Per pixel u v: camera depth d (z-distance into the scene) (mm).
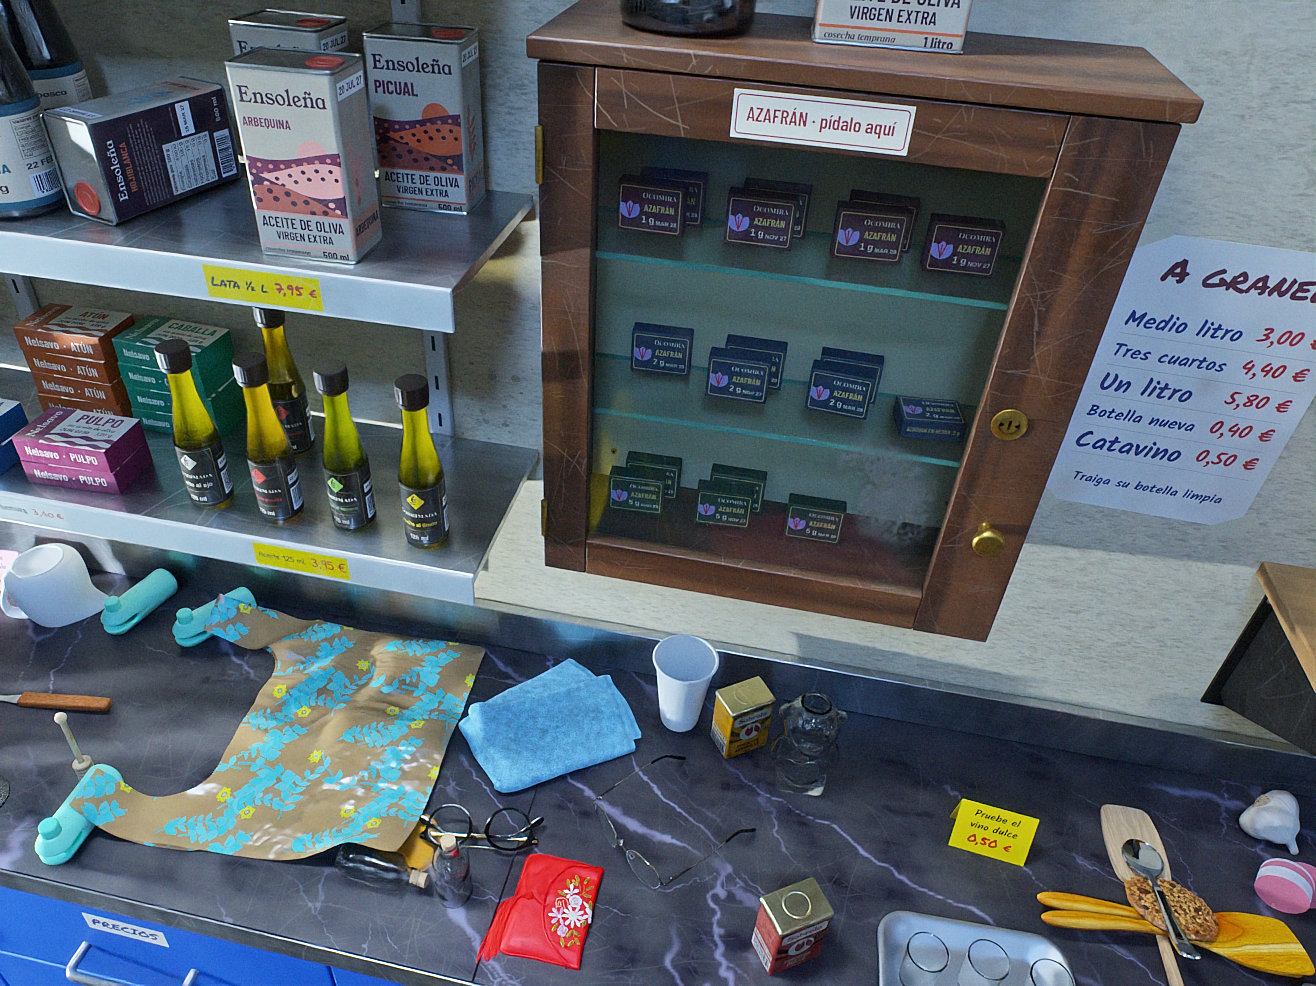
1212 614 1058
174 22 905
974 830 1075
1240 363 884
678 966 966
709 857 1067
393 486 1031
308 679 1229
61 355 1056
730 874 1051
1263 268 830
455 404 1105
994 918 1020
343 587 1307
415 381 856
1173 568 1033
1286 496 955
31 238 788
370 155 764
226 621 1279
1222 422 922
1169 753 1171
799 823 1106
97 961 1118
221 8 888
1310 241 811
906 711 1223
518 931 977
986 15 762
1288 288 836
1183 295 858
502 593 1275
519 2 830
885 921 992
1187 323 872
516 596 1272
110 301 1121
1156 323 878
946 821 1116
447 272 765
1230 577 1025
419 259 783
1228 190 801
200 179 877
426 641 1300
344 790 1112
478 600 1283
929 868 1066
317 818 1074
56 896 1026
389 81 805
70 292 1125
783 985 954
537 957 964
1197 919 991
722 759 1176
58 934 1094
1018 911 1028
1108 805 1139
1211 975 980
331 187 734
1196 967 986
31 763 1126
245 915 989
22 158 794
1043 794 1152
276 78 690
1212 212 813
